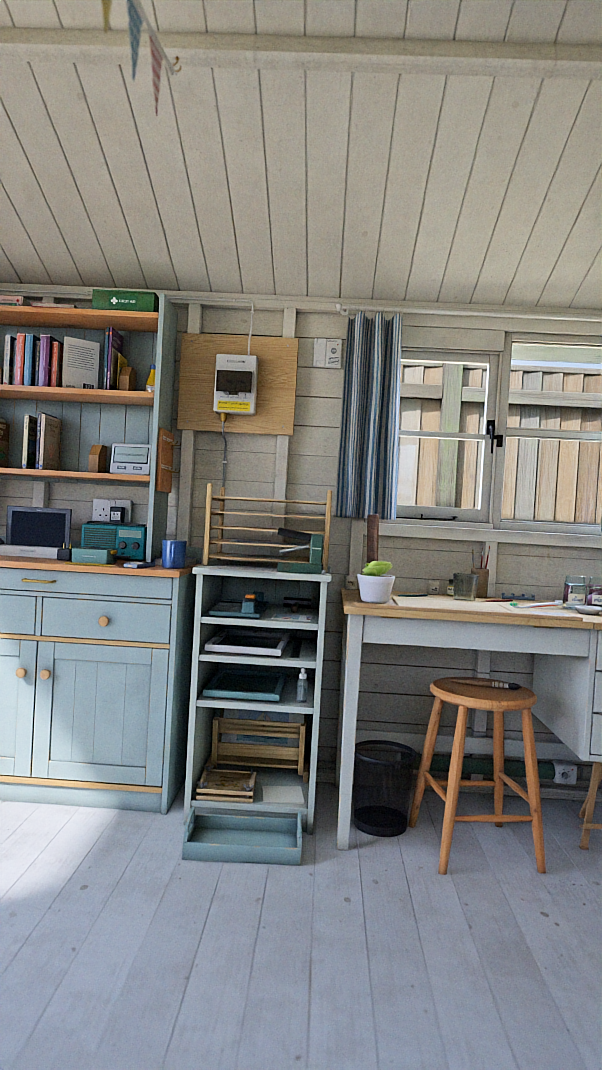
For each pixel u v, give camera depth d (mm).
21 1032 1316
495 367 2622
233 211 2250
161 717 2282
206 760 2497
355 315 2653
